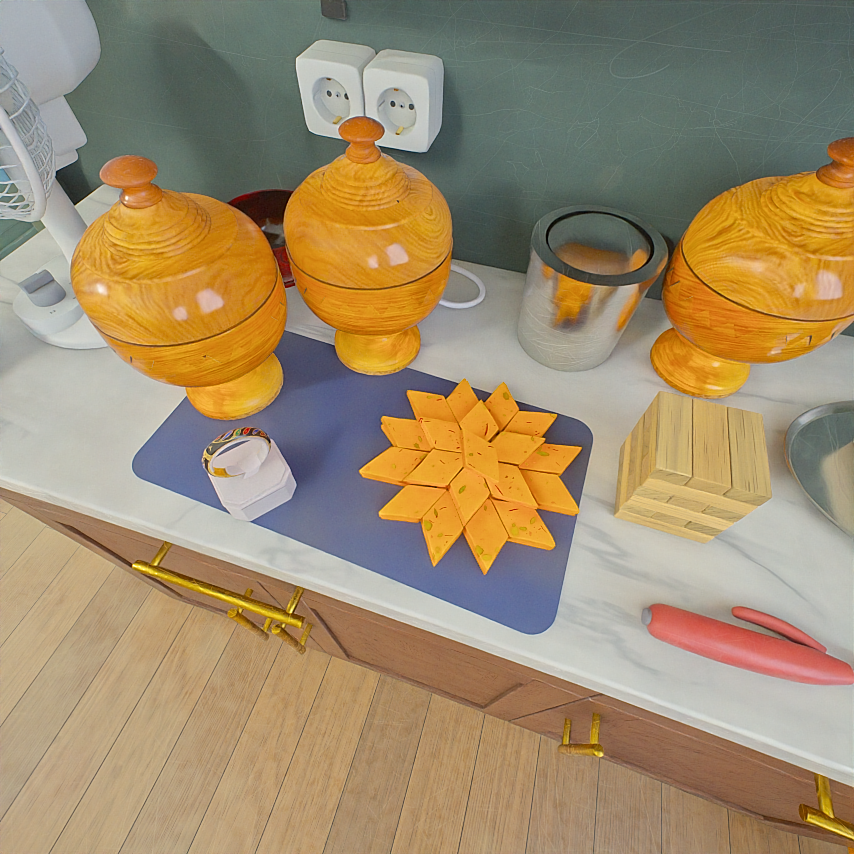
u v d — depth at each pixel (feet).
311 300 1.347
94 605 3.911
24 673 3.639
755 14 1.209
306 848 3.082
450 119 1.605
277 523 1.334
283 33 1.564
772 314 1.207
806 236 1.153
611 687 1.130
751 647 1.100
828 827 1.286
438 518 1.301
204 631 3.798
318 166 1.895
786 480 1.432
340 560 1.282
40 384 1.621
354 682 3.598
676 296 1.382
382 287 1.243
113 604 3.915
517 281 1.948
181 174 2.143
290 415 1.547
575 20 1.314
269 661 3.677
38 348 1.714
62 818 3.173
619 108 1.438
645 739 2.090
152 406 1.572
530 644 1.168
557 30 1.342
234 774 3.290
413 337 1.673
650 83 1.371
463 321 1.813
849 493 1.392
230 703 3.522
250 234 1.192
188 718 3.471
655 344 1.694
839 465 1.444
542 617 1.196
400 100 1.519
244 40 1.619
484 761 3.334
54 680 3.611
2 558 4.131
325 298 1.306
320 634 2.627
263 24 1.563
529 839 3.113
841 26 1.185
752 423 1.191
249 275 1.150
